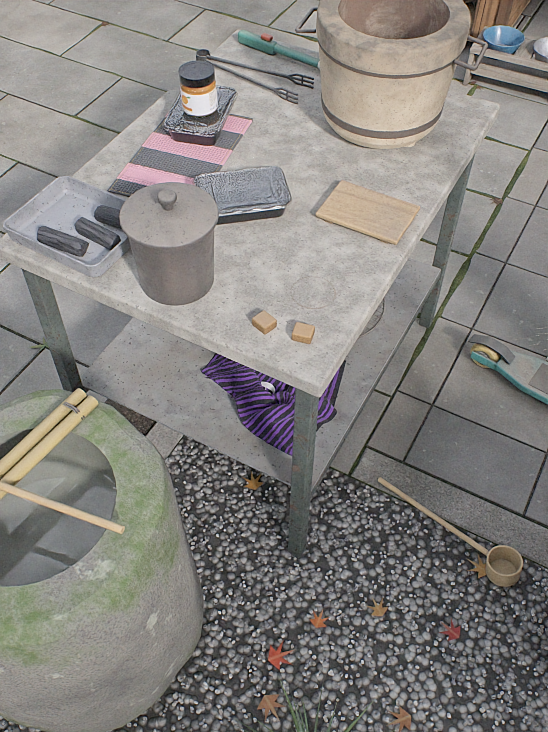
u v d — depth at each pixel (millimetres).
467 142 1559
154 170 1492
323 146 1549
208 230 1172
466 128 1589
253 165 1510
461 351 2103
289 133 1576
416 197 1451
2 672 1094
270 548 1741
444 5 1438
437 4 1456
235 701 1538
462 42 1385
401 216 1390
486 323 2167
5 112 2795
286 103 1643
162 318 1260
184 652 1435
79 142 2686
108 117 2780
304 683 1561
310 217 1414
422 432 1935
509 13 2903
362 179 1484
